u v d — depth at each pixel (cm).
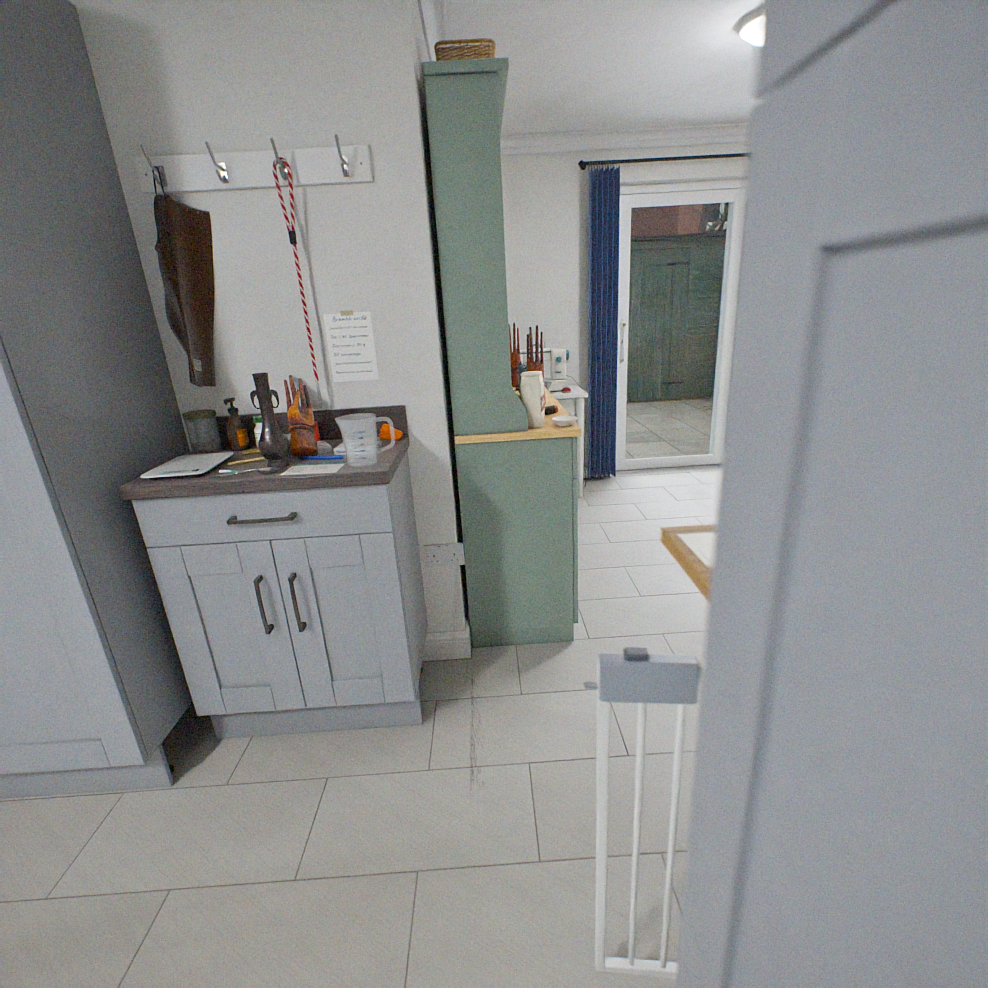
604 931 101.1
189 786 157.9
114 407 143.8
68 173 132.7
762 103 32.5
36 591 129.6
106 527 138.0
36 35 125.5
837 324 28.6
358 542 146.9
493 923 118.0
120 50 142.5
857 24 24.8
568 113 303.8
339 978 109.7
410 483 183.5
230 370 170.9
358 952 114.1
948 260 21.6
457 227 164.5
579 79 259.1
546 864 129.8
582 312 379.8
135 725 144.3
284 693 162.6
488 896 123.5
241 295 163.7
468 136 156.7
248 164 150.7
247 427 175.4
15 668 136.5
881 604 26.6
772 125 31.6
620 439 422.3
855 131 24.9
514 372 291.1
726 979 48.7
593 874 127.0
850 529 28.6
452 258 167.4
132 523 148.1
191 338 159.1
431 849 135.1
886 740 26.9
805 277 29.4
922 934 25.3
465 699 186.9
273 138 150.4
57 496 123.1
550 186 352.7
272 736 175.2
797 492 32.9
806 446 32.0
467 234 165.3
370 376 173.0
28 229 119.7
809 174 28.5
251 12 140.9
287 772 160.8
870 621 27.5
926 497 23.5
